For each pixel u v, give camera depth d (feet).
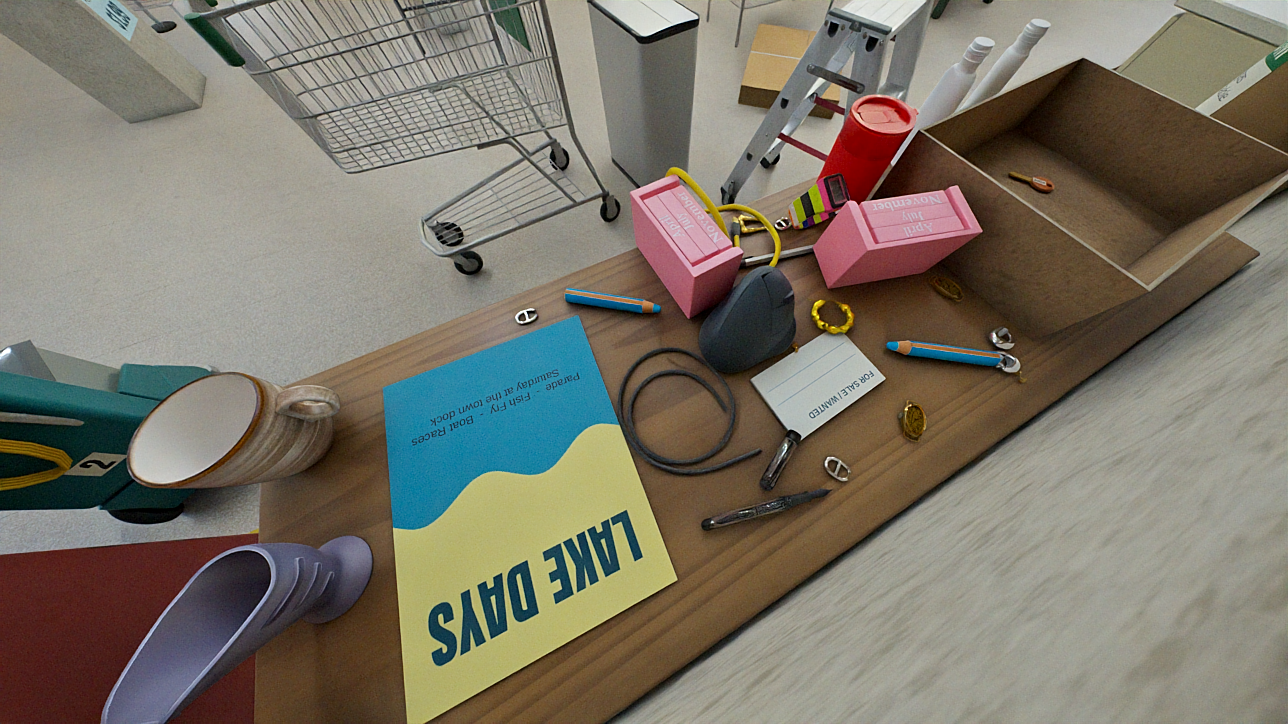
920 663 0.460
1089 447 0.734
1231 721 0.261
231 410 0.851
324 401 0.821
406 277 4.842
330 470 0.926
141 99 6.168
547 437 0.962
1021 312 1.118
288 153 6.004
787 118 3.989
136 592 1.085
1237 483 0.453
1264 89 2.186
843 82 3.369
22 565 0.921
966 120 1.256
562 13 8.456
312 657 0.754
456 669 0.740
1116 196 1.419
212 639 0.630
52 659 0.904
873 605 0.631
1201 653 0.308
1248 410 0.572
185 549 1.233
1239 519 0.405
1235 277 1.291
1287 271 1.060
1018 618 0.443
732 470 0.937
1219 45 2.644
